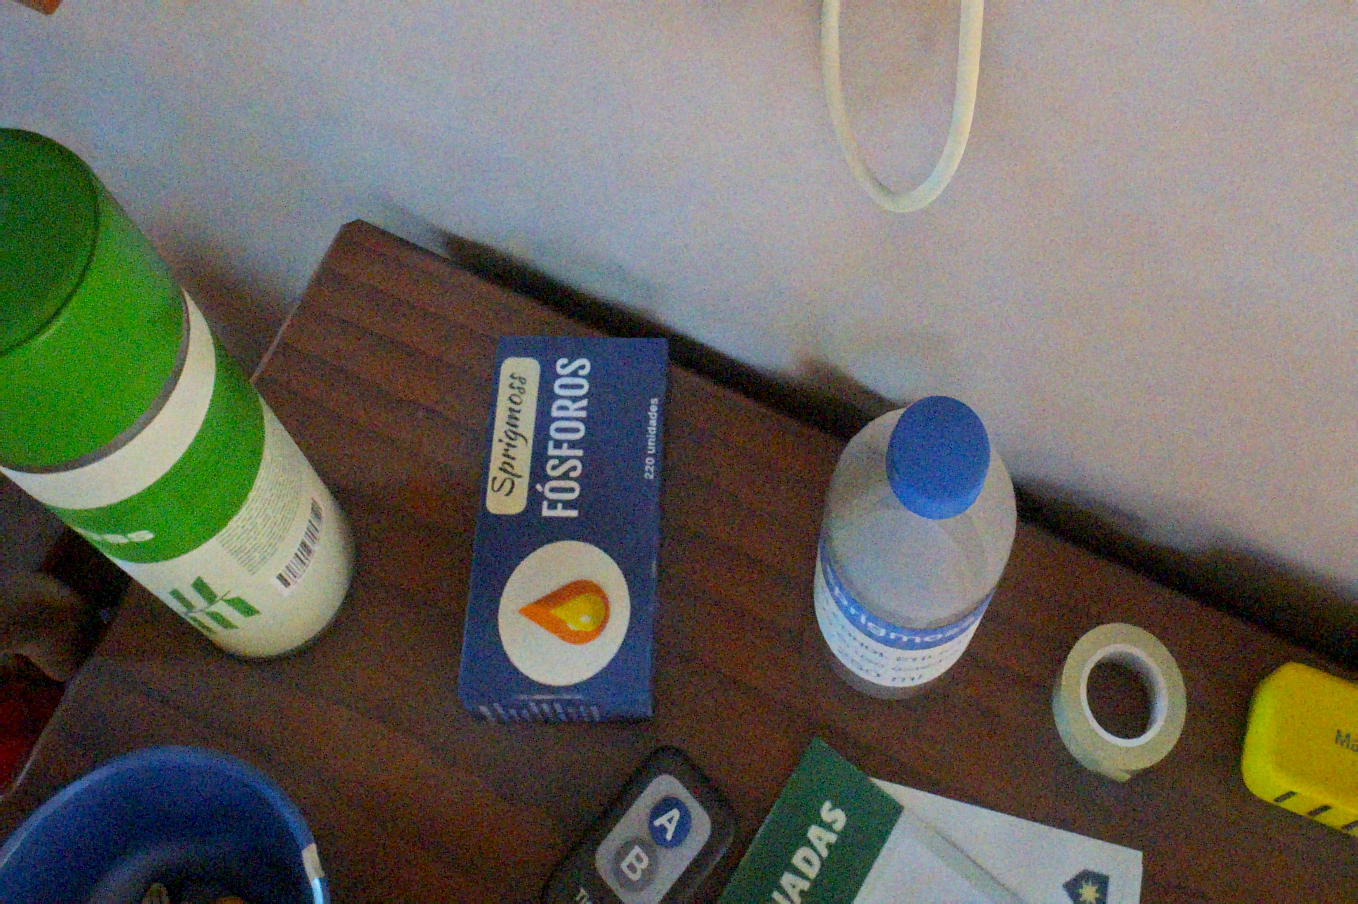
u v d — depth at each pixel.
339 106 0.542
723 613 0.524
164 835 0.463
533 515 0.498
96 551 0.883
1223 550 0.534
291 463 0.448
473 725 0.501
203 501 0.396
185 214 0.720
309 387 0.551
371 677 0.506
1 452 0.336
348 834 0.483
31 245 0.315
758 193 0.463
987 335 0.476
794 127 0.423
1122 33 0.332
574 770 0.497
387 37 0.482
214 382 0.382
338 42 0.500
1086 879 0.492
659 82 0.434
